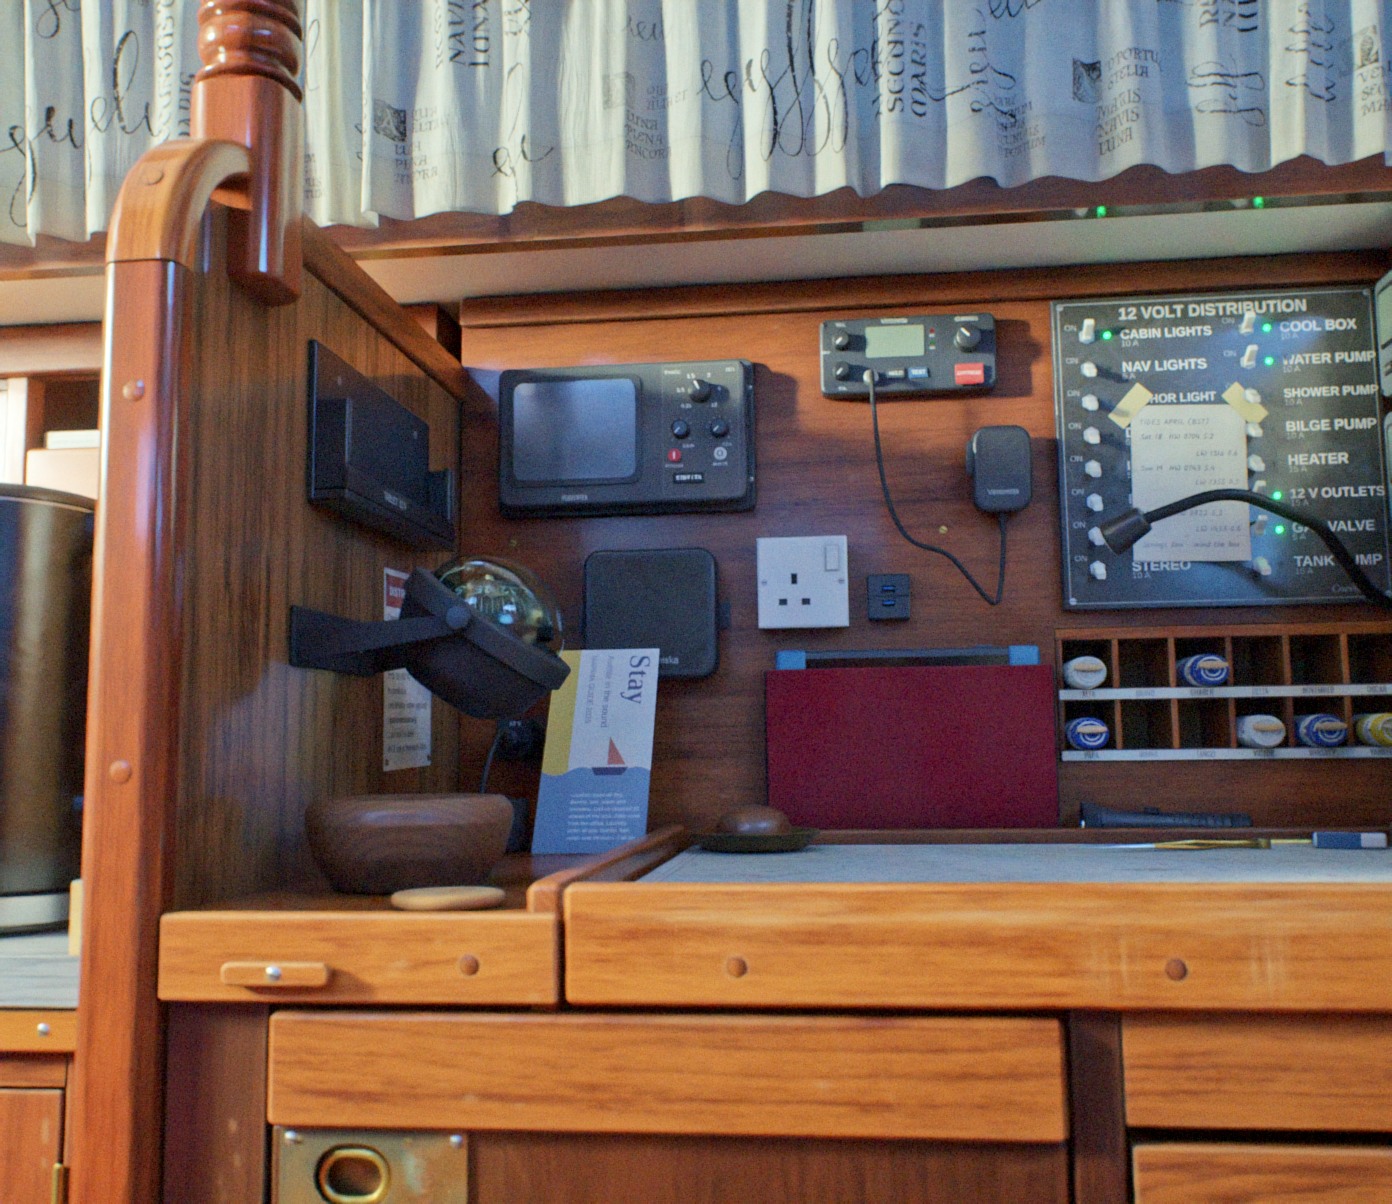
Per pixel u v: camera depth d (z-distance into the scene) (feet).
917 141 3.603
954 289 4.271
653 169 3.717
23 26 3.986
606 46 3.691
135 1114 2.294
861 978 2.185
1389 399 4.112
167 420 2.438
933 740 4.063
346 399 3.180
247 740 2.826
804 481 4.300
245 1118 2.317
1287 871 2.975
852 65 3.644
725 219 3.829
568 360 4.439
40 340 4.675
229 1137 2.316
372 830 2.687
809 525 4.282
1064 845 3.821
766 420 4.337
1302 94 3.434
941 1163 2.173
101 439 2.442
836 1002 2.189
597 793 3.886
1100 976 2.141
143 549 2.402
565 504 4.274
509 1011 2.284
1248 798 4.033
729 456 4.223
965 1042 2.164
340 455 3.166
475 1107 2.246
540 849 3.801
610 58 3.690
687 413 4.255
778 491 4.306
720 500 4.222
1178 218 3.891
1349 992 2.095
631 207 3.866
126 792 2.355
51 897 2.726
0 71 3.906
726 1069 2.204
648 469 4.251
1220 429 4.115
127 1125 2.290
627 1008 2.297
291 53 2.910
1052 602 4.166
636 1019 2.236
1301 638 4.204
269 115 2.831
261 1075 2.321
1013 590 4.184
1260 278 4.160
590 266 4.216
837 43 3.594
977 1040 2.162
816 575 4.170
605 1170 2.235
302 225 2.946
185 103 3.826
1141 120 3.487
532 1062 2.243
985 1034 2.162
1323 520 4.051
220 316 2.752
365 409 3.519
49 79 3.889
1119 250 4.138
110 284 2.469
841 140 3.594
